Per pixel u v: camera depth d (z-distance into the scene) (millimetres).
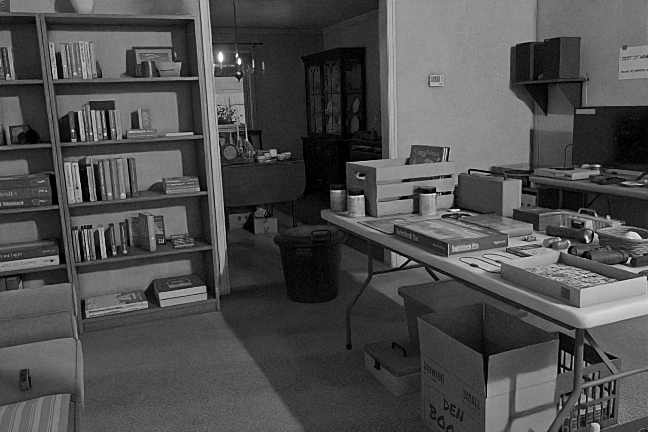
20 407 1714
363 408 2523
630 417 2371
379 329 3395
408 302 3014
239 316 3697
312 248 3749
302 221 6650
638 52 3970
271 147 8900
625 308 1558
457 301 2866
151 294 3921
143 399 2679
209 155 3953
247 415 2503
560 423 1800
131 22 3491
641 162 3777
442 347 2156
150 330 3520
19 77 3430
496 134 4837
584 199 4232
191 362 3051
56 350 2138
